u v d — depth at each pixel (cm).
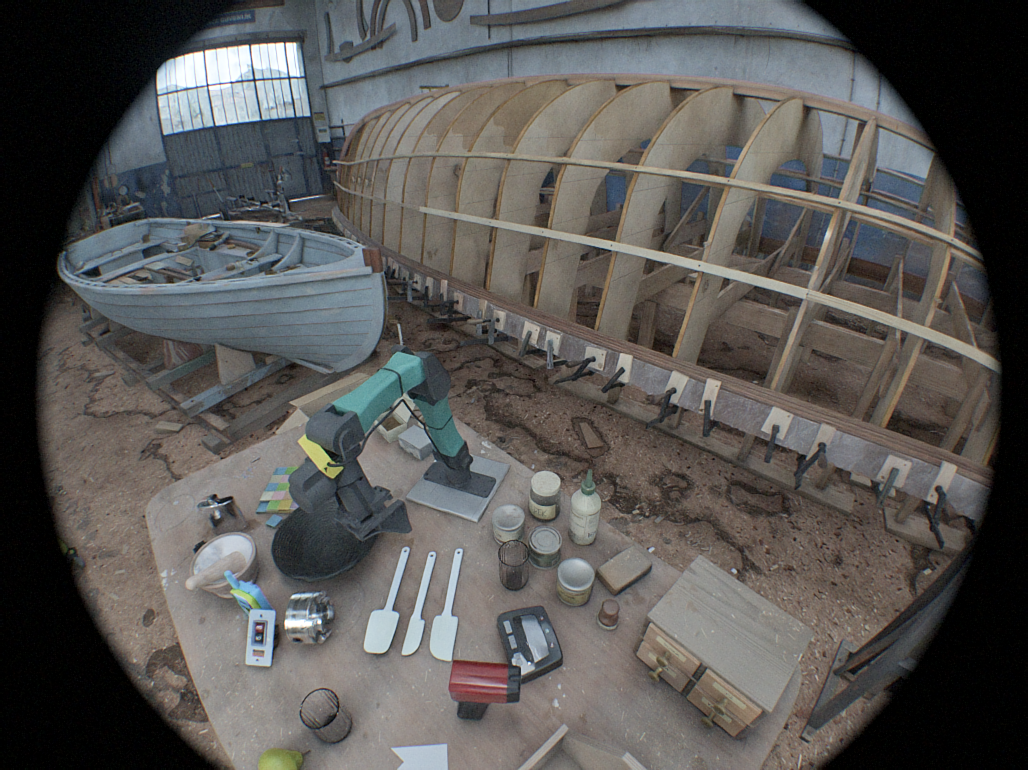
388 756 62.8
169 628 147.5
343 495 72.1
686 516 200.5
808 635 65.0
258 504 109.3
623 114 226.6
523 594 89.1
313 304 197.0
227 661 74.2
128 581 162.6
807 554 178.0
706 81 238.6
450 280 280.9
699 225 375.6
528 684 73.6
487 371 316.5
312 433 67.0
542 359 330.6
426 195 295.6
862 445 140.0
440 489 113.3
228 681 70.9
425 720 68.1
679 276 270.2
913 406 272.8
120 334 333.1
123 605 152.2
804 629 66.0
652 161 188.7
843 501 198.5
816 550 179.7
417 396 91.8
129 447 240.3
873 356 204.5
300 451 127.7
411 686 73.0
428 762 62.3
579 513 93.7
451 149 295.1
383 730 66.3
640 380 189.8
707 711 66.2
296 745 62.9
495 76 641.0
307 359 246.6
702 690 65.9
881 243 384.1
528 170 246.5
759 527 192.5
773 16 357.1
